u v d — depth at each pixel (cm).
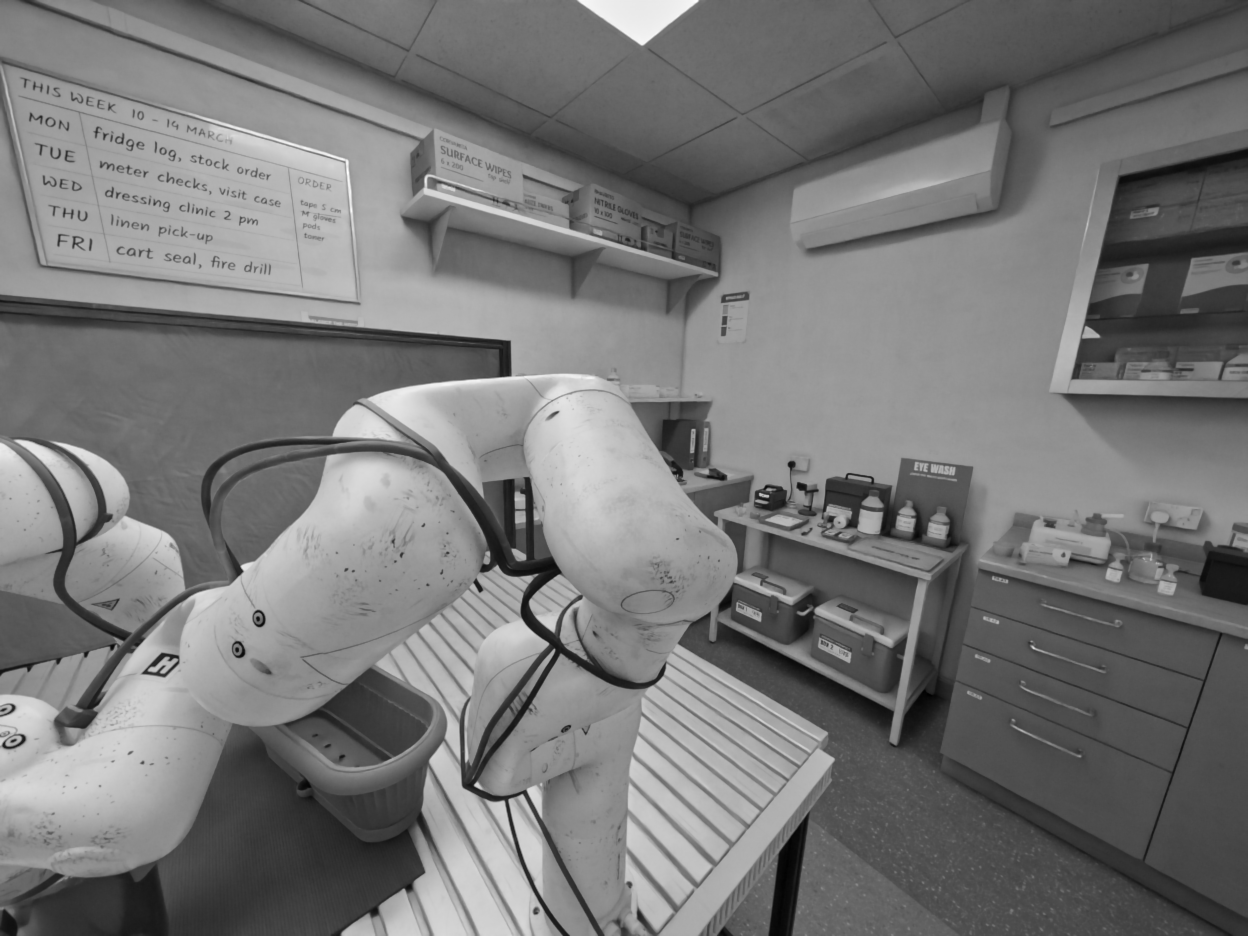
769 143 215.5
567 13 142.3
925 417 205.9
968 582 200.6
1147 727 124.9
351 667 22.5
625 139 215.4
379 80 173.3
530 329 233.1
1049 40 148.0
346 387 119.7
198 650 21.8
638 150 225.3
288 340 109.6
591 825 43.7
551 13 142.5
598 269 253.9
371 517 19.3
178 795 27.0
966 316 190.3
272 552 21.3
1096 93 155.8
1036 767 144.6
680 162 236.4
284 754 55.8
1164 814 124.3
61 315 83.7
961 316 191.6
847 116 192.4
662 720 80.4
